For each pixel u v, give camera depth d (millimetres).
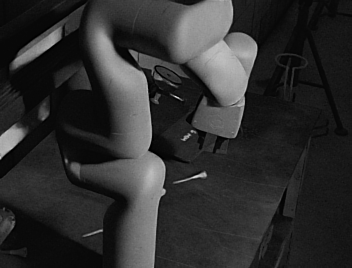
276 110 2076
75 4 1600
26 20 1452
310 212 3160
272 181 1777
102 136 1180
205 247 1555
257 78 4205
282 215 2265
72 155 1261
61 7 1544
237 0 3776
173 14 1054
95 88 1117
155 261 1509
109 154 1206
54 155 1816
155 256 1522
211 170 1802
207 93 1418
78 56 1356
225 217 1647
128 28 1076
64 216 1615
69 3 1573
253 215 1659
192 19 1060
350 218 3141
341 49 4615
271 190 1745
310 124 2021
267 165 1835
